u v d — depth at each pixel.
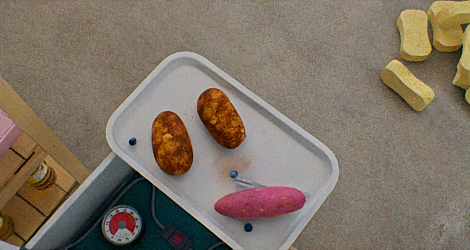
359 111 1.811
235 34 1.912
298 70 1.864
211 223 0.978
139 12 1.941
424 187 1.720
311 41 1.904
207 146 1.046
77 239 1.123
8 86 1.027
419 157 1.756
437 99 1.828
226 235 0.970
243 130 1.010
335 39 1.907
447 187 1.721
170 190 0.999
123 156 1.021
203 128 1.059
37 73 1.853
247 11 1.946
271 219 0.997
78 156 1.750
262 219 0.997
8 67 1.861
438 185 1.723
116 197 1.155
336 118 1.802
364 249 1.651
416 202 1.703
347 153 1.759
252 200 0.956
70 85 1.838
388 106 1.818
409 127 1.792
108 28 1.917
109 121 1.046
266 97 1.827
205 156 1.039
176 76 1.099
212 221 0.992
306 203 1.008
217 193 1.014
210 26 1.923
